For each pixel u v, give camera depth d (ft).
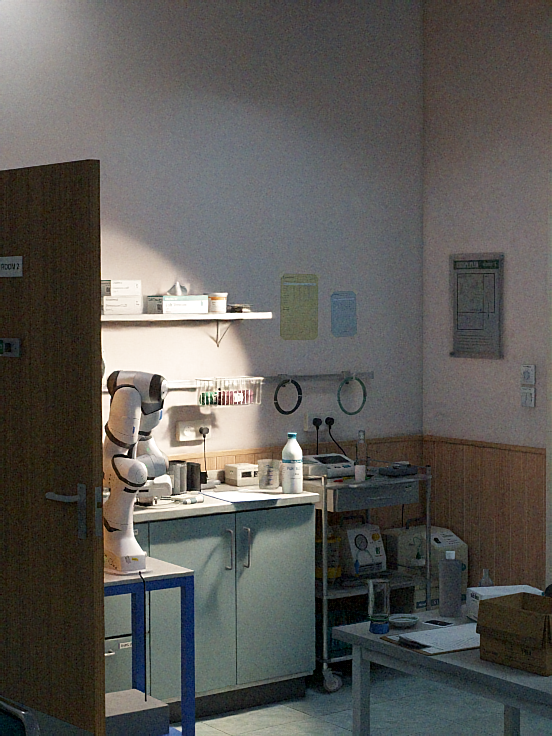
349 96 21.800
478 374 21.856
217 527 18.674
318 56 21.431
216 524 18.664
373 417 22.321
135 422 16.525
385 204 22.294
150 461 17.607
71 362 15.613
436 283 22.548
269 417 21.167
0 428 16.806
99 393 15.396
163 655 18.271
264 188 20.955
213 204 20.453
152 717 16.489
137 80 19.657
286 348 21.298
